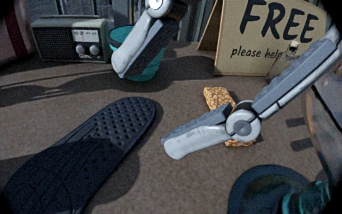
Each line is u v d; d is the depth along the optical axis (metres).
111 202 0.155
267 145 0.227
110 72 0.320
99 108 0.246
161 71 0.341
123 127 0.213
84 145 0.190
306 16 0.325
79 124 0.220
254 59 0.349
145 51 0.073
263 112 0.052
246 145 0.221
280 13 0.314
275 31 0.330
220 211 0.159
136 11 3.479
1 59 0.281
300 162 0.209
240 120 0.055
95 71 0.317
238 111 0.056
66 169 0.166
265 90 0.053
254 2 0.297
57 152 0.179
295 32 0.338
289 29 0.333
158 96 0.281
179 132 0.073
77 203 0.144
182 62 0.379
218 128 0.061
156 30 0.064
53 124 0.215
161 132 0.225
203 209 0.159
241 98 0.302
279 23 0.323
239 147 0.220
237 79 0.350
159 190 0.170
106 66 0.334
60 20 0.286
